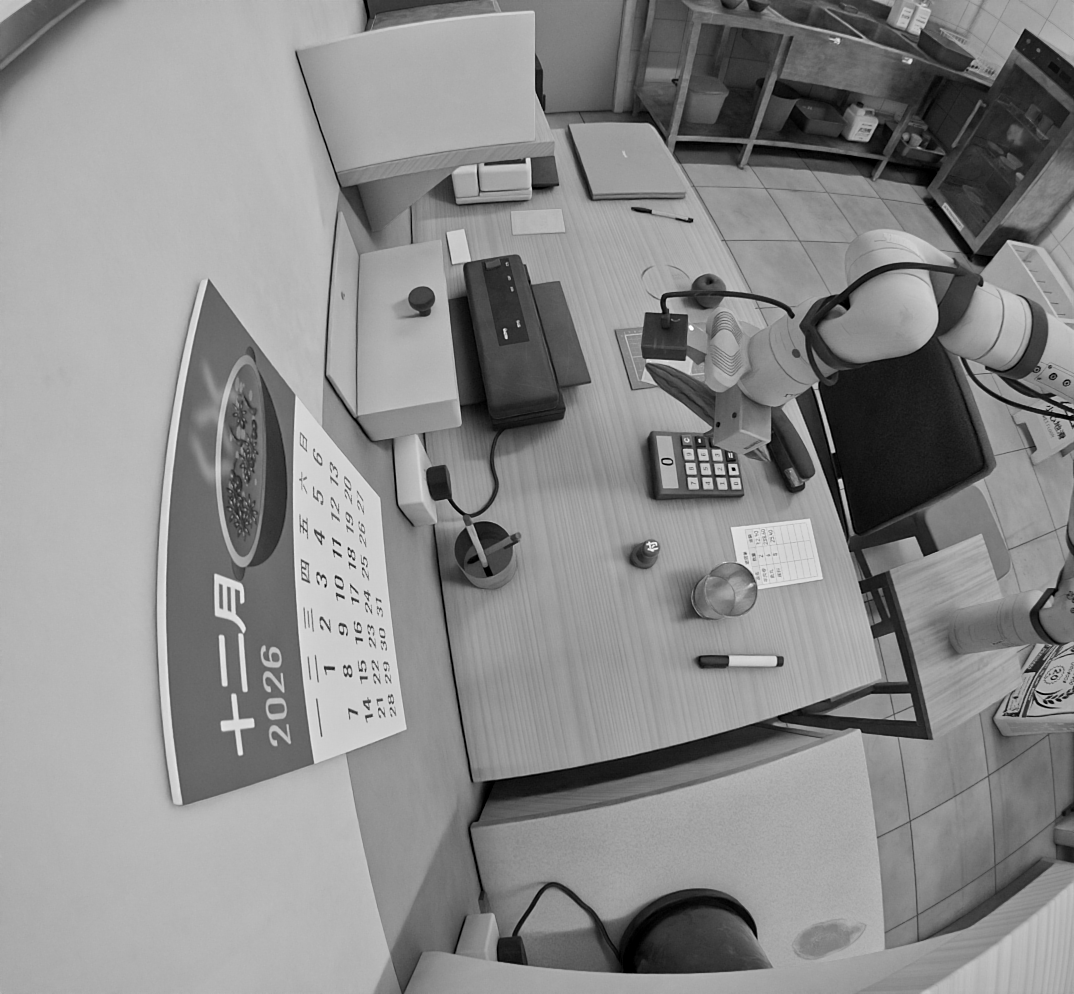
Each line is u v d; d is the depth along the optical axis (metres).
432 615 0.653
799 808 0.554
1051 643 0.546
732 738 0.814
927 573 0.817
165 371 0.162
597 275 0.974
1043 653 1.315
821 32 1.443
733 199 2.146
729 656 0.712
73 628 0.099
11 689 0.072
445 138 0.420
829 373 0.414
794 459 0.778
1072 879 0.118
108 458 0.126
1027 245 1.825
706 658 0.708
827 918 0.490
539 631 0.737
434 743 0.504
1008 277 1.874
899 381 0.900
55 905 0.058
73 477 0.109
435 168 0.450
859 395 1.037
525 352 0.807
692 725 0.688
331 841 0.216
